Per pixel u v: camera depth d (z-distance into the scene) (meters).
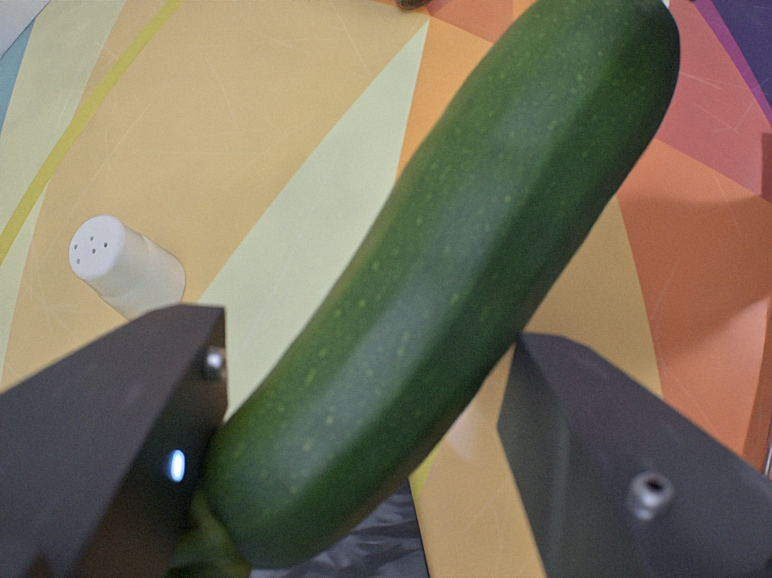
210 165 0.392
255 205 0.378
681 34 0.426
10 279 0.371
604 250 0.354
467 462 0.313
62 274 0.369
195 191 0.385
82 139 0.413
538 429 0.089
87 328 0.353
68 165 0.404
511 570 0.289
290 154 0.391
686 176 0.372
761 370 0.318
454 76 0.410
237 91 0.416
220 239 0.370
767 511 0.056
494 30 0.427
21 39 0.477
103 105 0.425
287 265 0.361
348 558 0.284
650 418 0.079
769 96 0.400
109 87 0.432
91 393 0.069
